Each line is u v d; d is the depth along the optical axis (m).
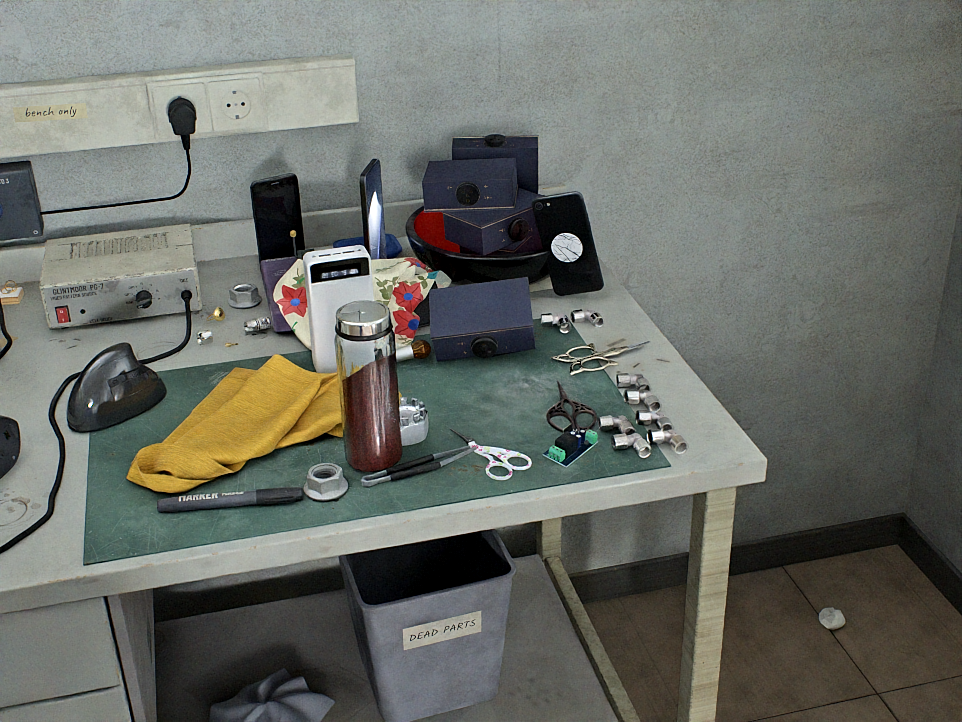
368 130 1.742
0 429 1.264
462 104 1.759
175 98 1.612
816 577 2.307
